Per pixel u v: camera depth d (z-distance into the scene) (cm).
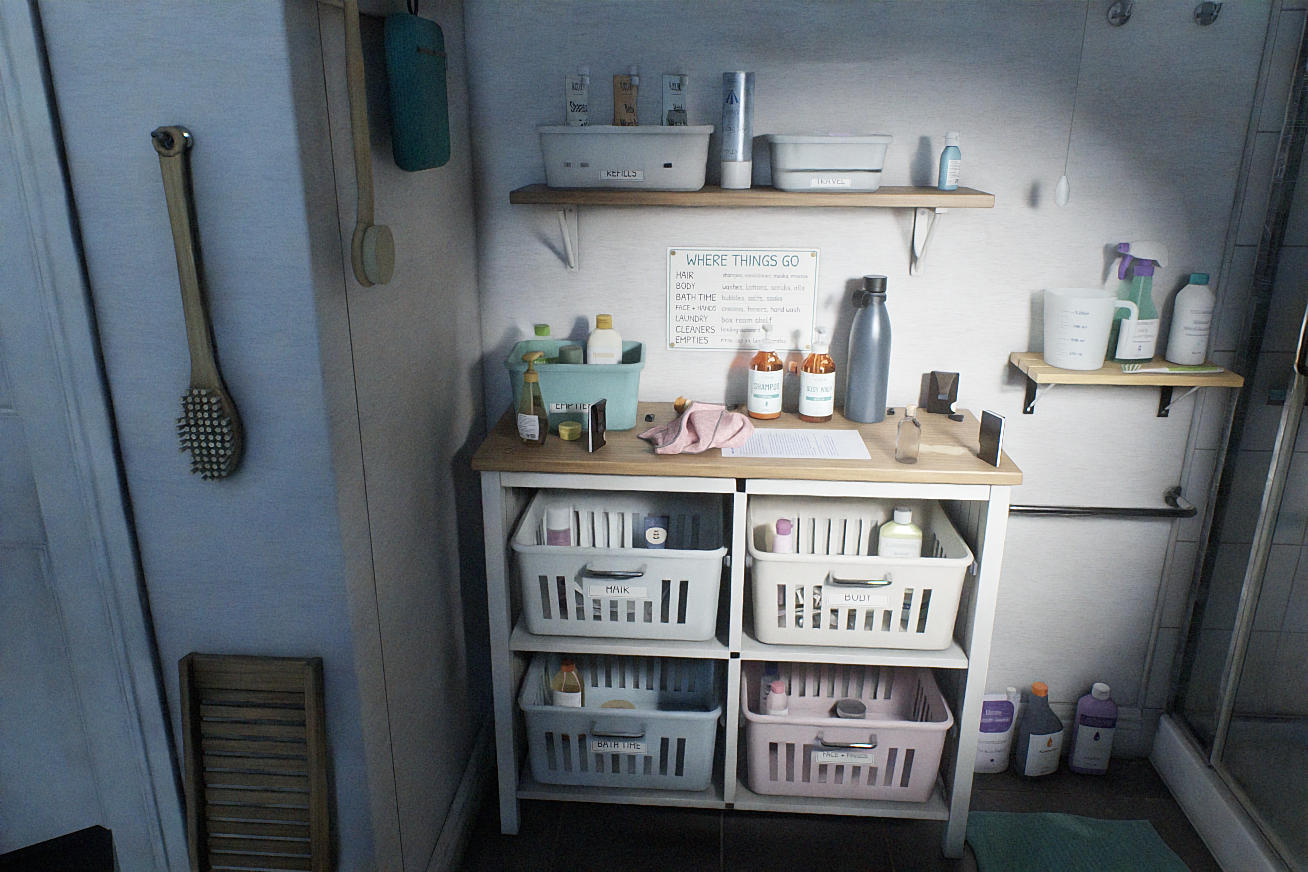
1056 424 195.3
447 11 167.8
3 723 147.7
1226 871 184.1
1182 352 180.2
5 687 145.5
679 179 167.8
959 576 169.8
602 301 194.0
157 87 108.7
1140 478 197.7
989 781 209.8
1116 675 212.6
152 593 130.3
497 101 183.0
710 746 185.8
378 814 142.4
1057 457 197.5
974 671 174.4
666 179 168.0
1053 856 187.5
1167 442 194.9
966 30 173.2
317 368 118.2
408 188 149.0
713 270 190.0
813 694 215.8
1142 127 176.3
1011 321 189.3
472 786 194.5
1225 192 178.8
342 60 121.8
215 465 117.9
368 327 133.3
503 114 183.7
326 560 126.7
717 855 188.7
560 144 167.5
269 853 143.4
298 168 110.6
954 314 189.7
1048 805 202.5
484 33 179.3
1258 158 175.8
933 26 173.4
